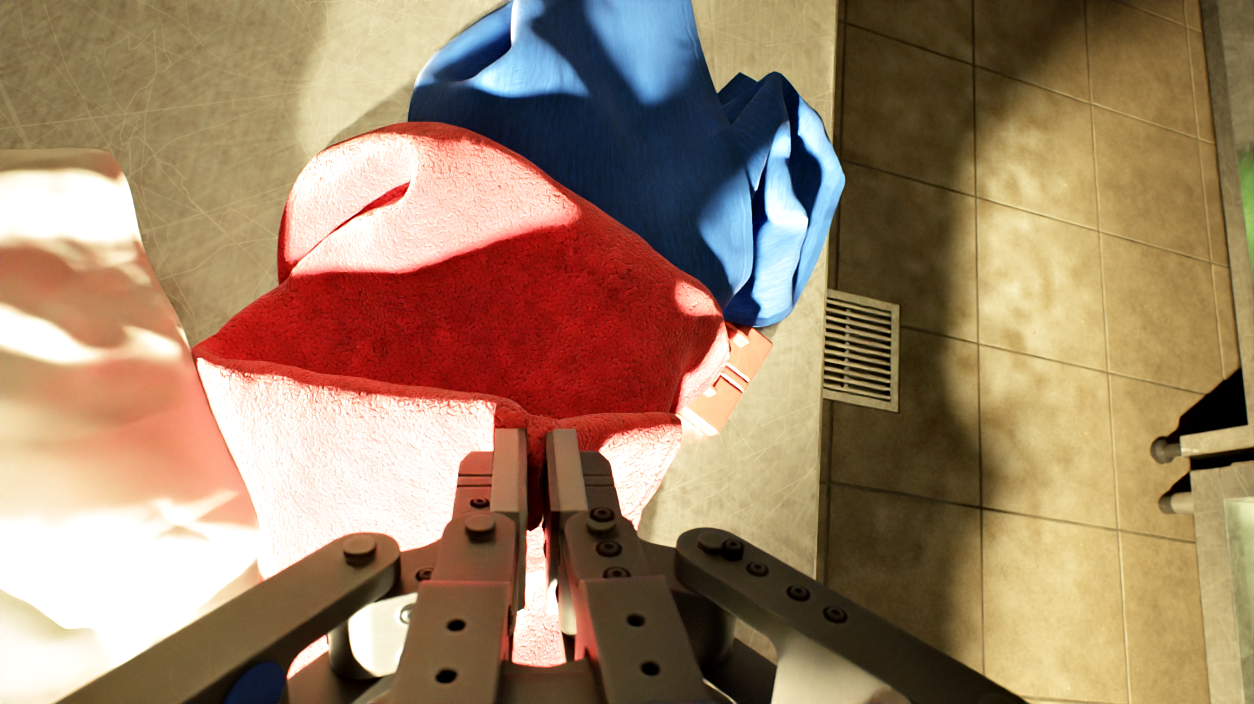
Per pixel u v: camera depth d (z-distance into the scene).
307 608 0.111
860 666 0.107
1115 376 1.547
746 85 0.319
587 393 0.240
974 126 1.595
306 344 0.243
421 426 0.184
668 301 0.240
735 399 0.280
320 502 0.198
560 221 0.240
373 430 0.188
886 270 1.444
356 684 0.124
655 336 0.238
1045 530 1.413
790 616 0.116
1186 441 1.461
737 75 0.318
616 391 0.238
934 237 1.495
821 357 0.306
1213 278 1.696
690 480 0.277
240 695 0.101
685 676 0.096
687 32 0.319
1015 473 1.423
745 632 0.270
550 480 0.151
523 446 0.163
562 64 0.275
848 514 1.304
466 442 0.181
